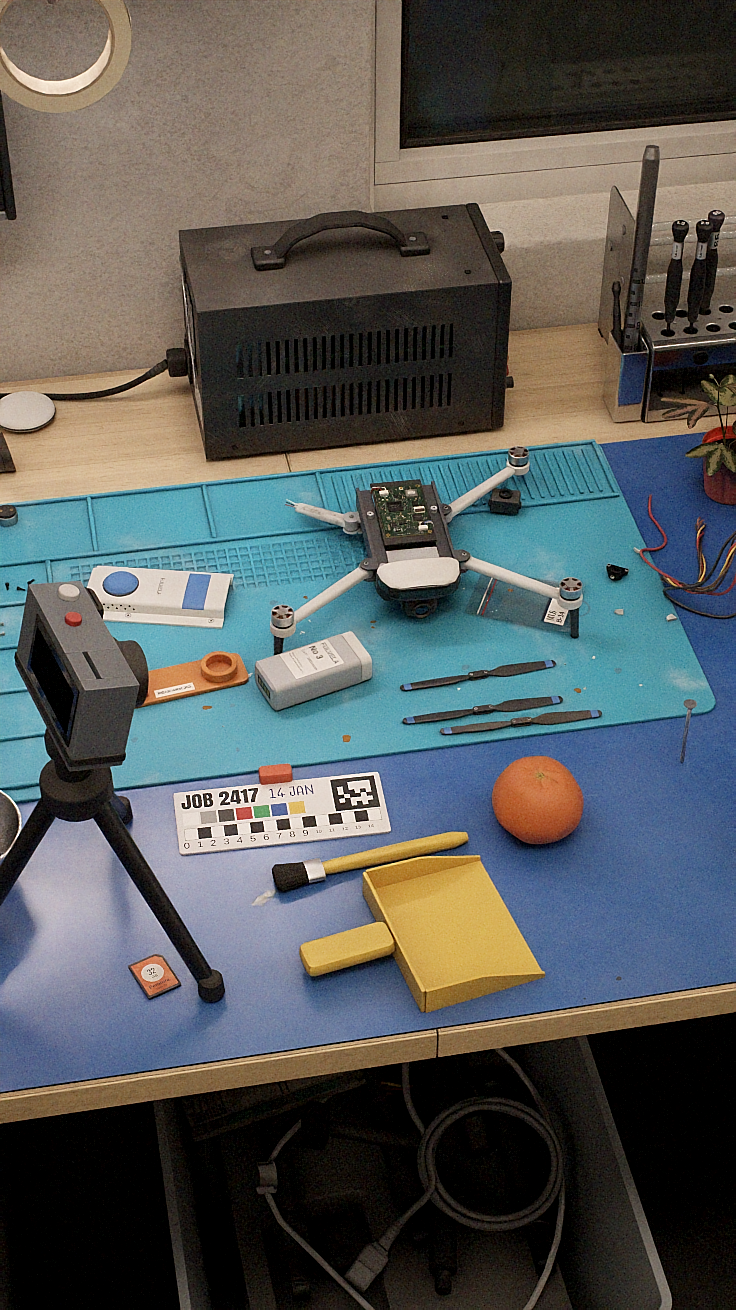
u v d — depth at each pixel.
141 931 1.387
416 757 1.511
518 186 1.923
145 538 1.693
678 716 1.543
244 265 1.722
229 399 1.733
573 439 1.807
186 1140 2.042
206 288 1.696
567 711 1.539
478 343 1.743
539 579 1.657
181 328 1.868
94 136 1.726
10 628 1.609
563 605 1.579
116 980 1.356
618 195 1.817
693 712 1.544
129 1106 2.195
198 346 1.701
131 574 1.634
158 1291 2.033
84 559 1.672
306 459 1.782
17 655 1.273
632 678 1.571
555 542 1.692
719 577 1.571
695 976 1.361
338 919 1.396
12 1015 1.334
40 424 1.802
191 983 1.354
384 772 1.499
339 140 1.771
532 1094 1.998
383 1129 1.962
